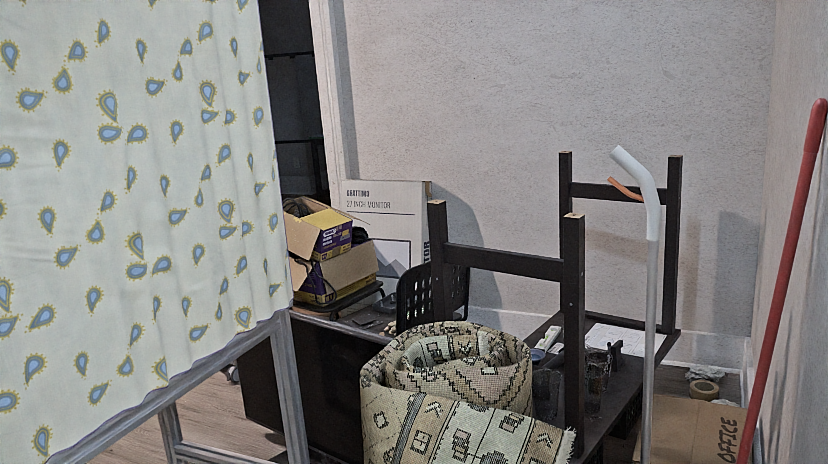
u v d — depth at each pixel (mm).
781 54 2012
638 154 2639
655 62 2513
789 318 1477
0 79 971
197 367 1423
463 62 2854
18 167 1004
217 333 1445
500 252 1728
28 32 1008
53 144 1060
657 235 1307
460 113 2928
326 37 3067
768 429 1762
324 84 3175
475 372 1342
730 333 2679
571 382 1684
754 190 2487
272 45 6680
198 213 1375
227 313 1486
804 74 1453
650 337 1374
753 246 2545
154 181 1259
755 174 2470
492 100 2845
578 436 1717
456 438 1257
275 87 6812
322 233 2462
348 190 3163
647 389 1409
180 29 1305
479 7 2754
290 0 6478
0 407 1001
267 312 1609
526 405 1385
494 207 2986
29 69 1013
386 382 1397
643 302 2805
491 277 3096
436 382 1334
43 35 1035
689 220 2625
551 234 2902
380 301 2487
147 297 1248
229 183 1462
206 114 1399
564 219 1571
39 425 1060
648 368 1395
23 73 1002
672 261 2340
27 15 1005
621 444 2274
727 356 2689
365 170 3235
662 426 1945
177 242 1338
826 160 1112
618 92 2605
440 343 1501
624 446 2262
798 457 1216
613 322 2553
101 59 1128
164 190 1296
